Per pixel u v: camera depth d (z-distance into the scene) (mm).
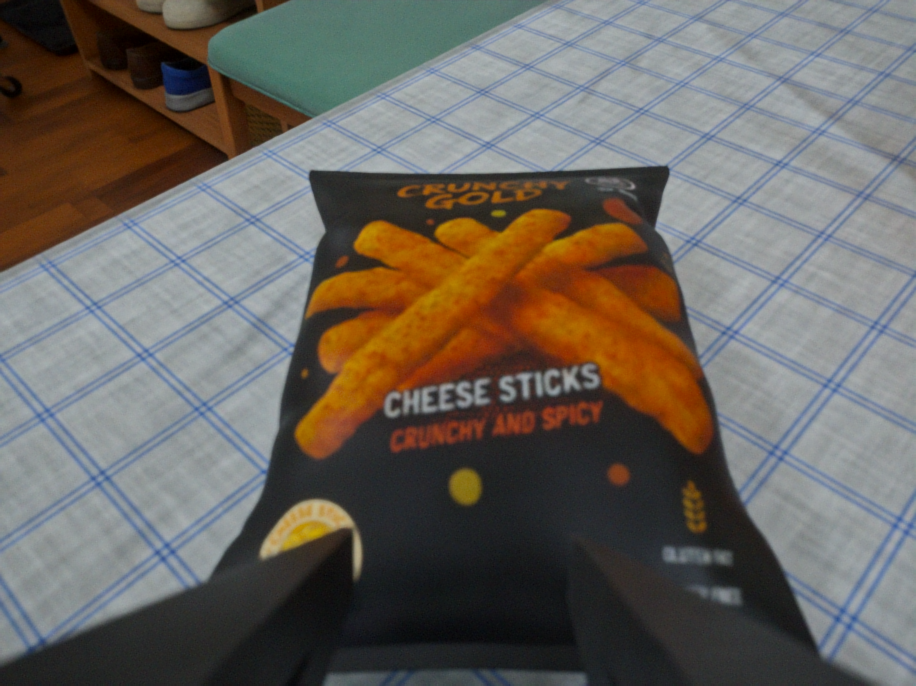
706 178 247
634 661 75
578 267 157
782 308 203
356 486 128
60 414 185
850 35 314
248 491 168
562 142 264
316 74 944
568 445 130
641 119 274
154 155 1669
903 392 182
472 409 134
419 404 135
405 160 259
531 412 133
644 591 80
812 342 194
